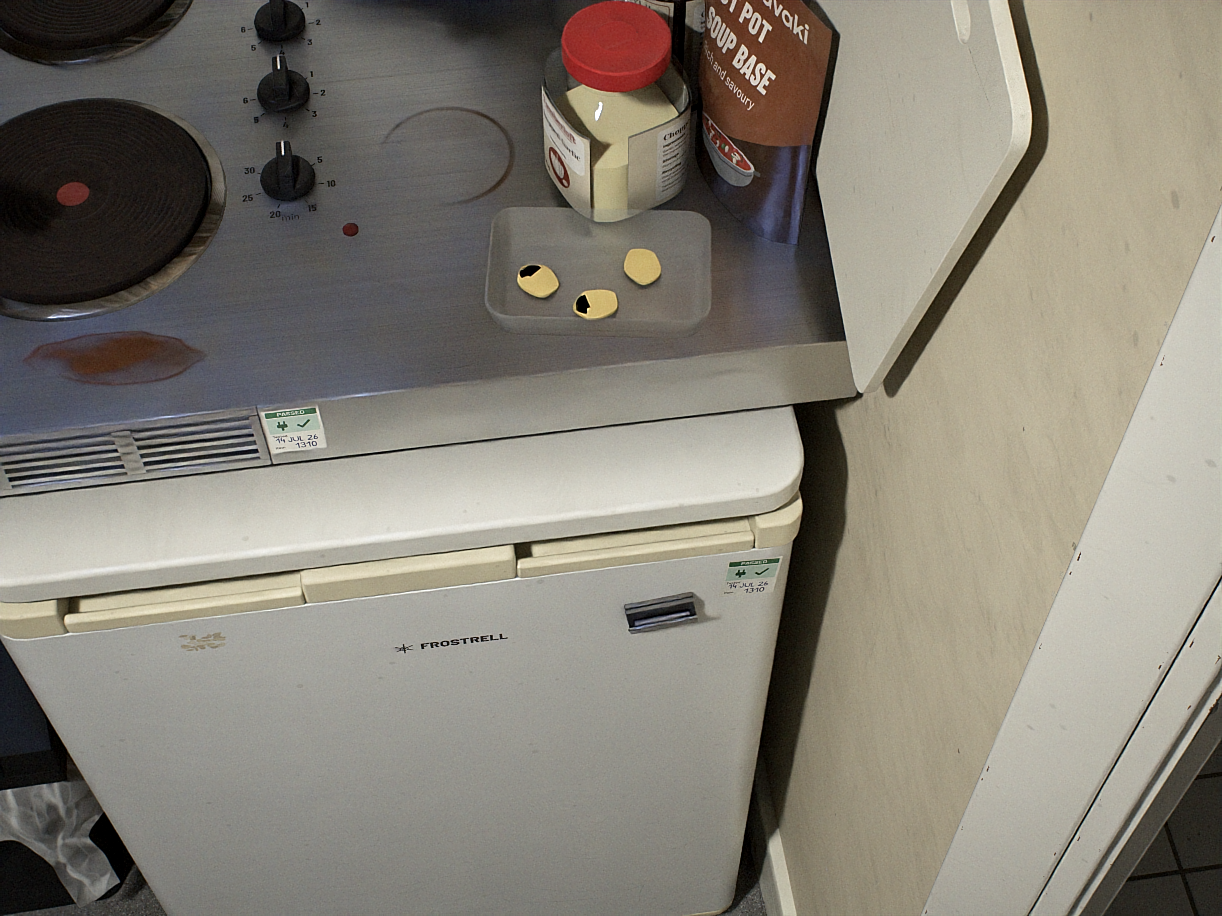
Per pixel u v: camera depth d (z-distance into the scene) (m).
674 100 1.173
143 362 1.122
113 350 1.127
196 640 1.208
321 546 1.140
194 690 1.267
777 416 1.195
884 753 1.263
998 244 0.867
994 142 0.781
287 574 1.202
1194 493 0.694
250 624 1.201
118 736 1.309
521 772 1.463
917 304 0.933
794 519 1.193
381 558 1.160
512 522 1.149
